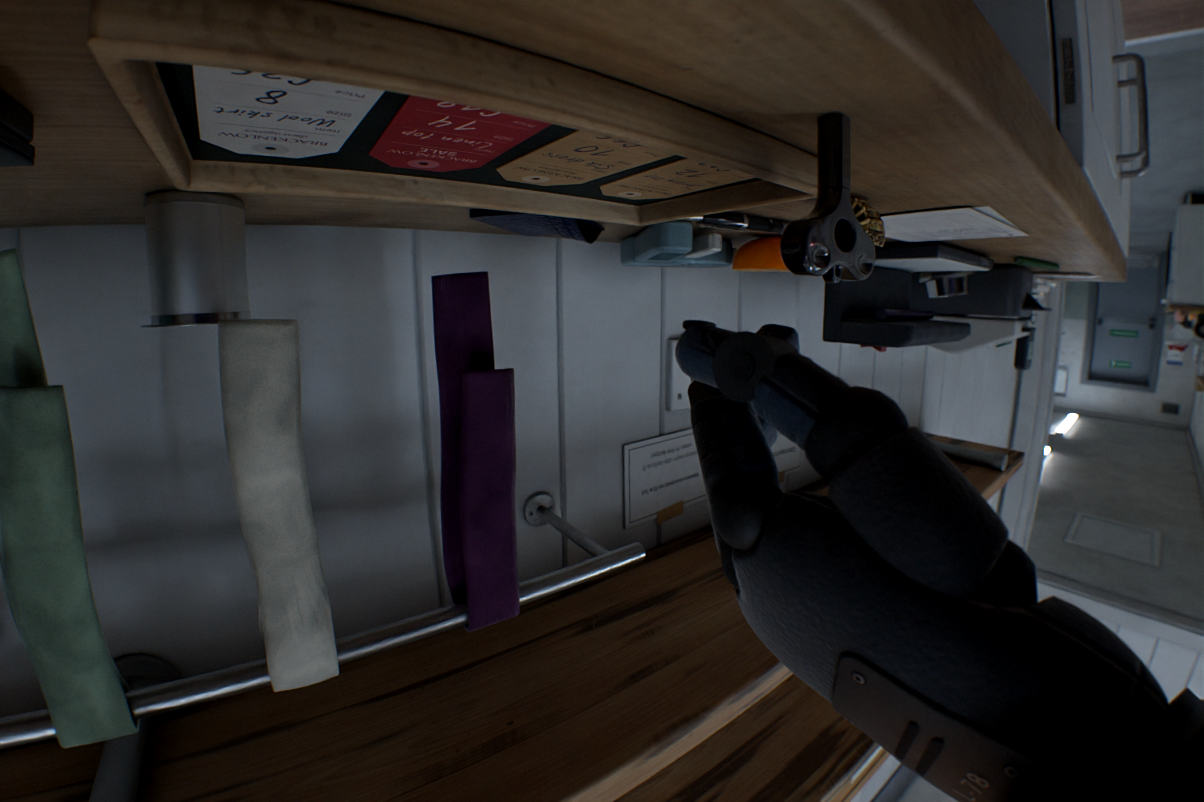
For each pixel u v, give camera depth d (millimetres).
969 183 215
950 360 1169
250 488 228
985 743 68
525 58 110
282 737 300
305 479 249
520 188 238
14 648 253
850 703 93
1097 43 338
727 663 394
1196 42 1101
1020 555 78
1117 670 59
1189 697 56
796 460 769
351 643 277
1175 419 5510
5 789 206
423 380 421
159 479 309
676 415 601
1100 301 6373
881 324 468
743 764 601
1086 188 296
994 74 139
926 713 76
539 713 343
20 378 180
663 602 487
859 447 95
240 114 121
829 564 91
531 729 327
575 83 119
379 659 394
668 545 608
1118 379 6254
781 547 99
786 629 103
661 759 319
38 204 196
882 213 309
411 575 432
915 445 90
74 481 187
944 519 81
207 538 332
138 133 135
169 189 208
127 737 250
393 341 399
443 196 218
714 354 124
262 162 169
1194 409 5168
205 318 224
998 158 173
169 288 215
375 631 289
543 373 486
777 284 688
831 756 599
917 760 82
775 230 348
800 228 139
